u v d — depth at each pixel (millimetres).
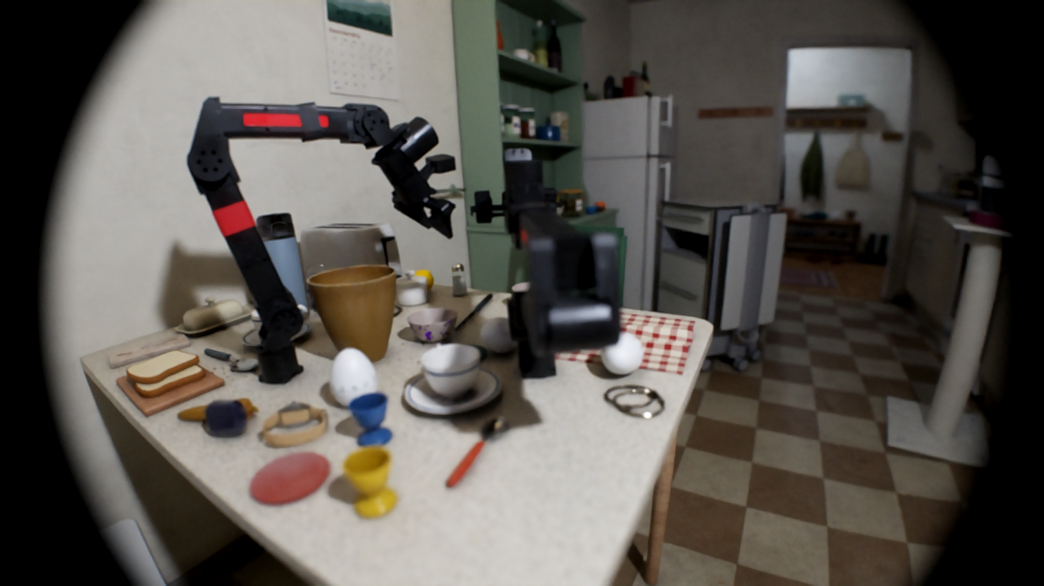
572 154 2487
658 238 2583
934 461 1401
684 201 2306
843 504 1280
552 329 396
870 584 979
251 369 725
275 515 403
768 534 1205
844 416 1759
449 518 404
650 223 2478
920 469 1376
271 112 594
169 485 984
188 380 658
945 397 1485
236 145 1057
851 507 1262
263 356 664
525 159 724
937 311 2343
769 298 2103
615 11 3249
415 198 783
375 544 373
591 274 434
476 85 1717
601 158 2533
